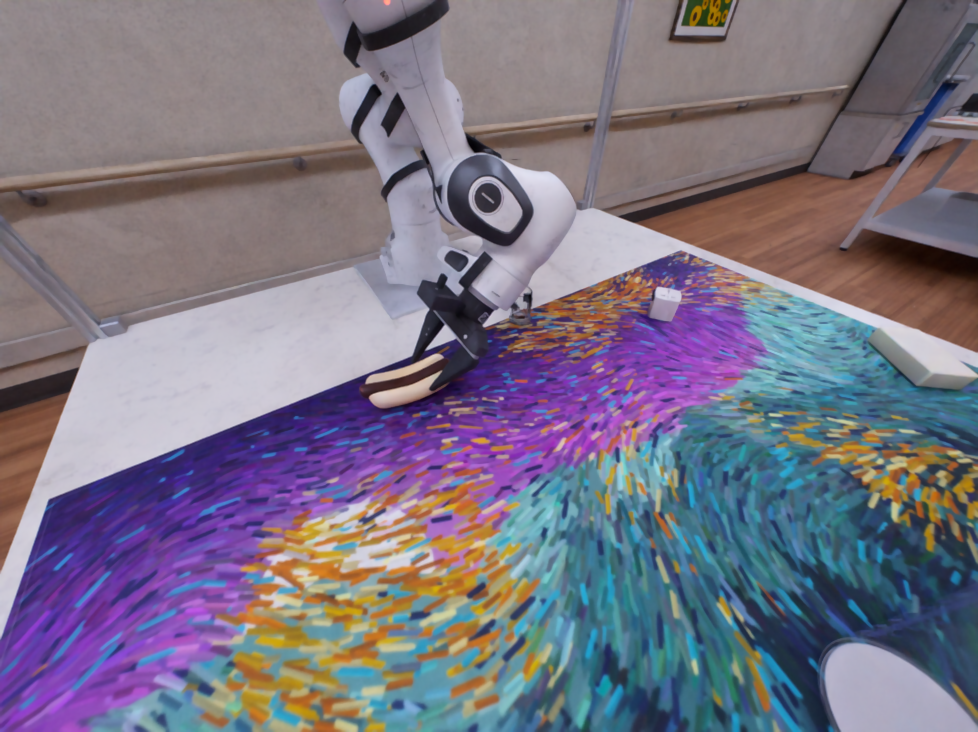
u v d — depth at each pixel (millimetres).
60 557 382
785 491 430
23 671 311
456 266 461
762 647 318
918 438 486
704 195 3363
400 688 300
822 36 2925
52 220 1242
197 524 408
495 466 461
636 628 329
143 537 397
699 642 321
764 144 3410
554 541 389
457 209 402
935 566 366
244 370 609
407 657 315
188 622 337
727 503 419
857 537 388
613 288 804
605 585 356
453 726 283
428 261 778
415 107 436
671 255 931
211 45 1204
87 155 1199
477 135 1870
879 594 347
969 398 540
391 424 515
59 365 1491
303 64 1353
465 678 304
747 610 339
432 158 478
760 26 2493
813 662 310
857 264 2386
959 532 391
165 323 720
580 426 508
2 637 330
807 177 4023
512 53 1727
